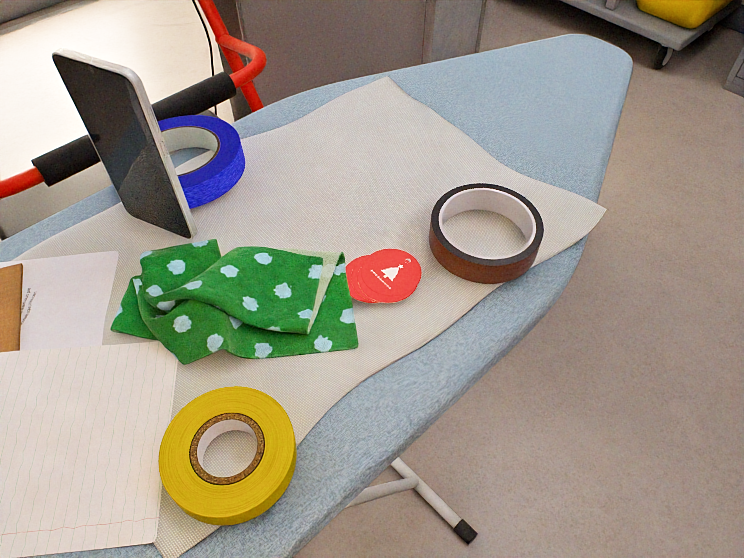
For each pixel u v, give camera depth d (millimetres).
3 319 465
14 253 515
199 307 440
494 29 2461
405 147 607
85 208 550
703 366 1457
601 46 733
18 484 388
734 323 1538
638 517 1230
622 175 1896
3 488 386
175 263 482
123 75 398
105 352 451
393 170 585
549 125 633
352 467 398
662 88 2201
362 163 591
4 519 375
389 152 602
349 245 522
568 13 2548
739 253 1690
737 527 1219
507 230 533
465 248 520
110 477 390
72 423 413
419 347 457
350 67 1236
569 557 1181
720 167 1923
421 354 453
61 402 423
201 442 390
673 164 1931
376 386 436
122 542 366
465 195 527
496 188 528
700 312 1560
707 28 2203
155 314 452
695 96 2170
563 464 1300
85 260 509
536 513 1234
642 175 1897
